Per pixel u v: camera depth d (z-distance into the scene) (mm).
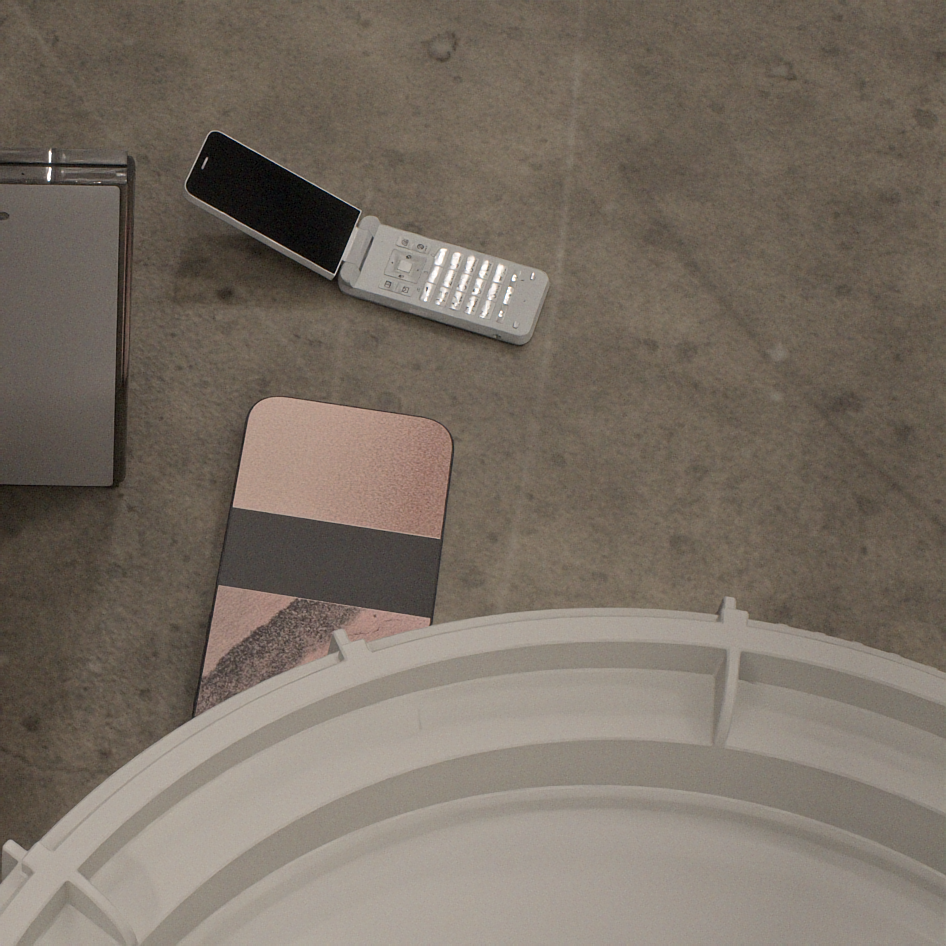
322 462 819
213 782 476
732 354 850
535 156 898
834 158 896
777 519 815
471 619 487
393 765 477
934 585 801
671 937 480
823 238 876
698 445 831
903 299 862
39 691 784
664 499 819
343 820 485
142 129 906
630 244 876
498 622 486
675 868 488
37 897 451
